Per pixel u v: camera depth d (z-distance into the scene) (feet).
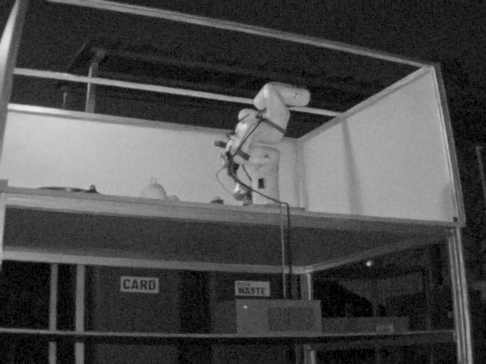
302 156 13.405
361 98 16.048
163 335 7.090
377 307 16.512
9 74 7.269
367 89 15.112
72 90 15.117
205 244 9.907
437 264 18.347
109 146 11.936
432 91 10.147
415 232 8.755
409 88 10.675
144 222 8.337
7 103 7.119
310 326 9.813
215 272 12.577
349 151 11.997
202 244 9.904
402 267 14.828
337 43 9.395
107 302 11.588
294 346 13.198
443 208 9.572
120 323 11.570
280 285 12.978
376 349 16.133
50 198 6.981
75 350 10.879
